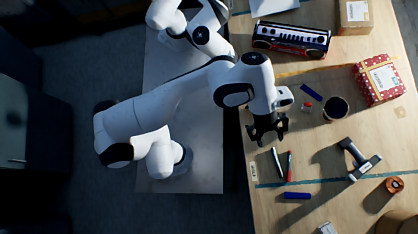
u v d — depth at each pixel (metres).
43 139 2.162
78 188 2.476
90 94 2.646
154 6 1.368
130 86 2.595
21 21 2.442
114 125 0.841
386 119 1.363
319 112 1.423
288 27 1.424
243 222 2.193
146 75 1.735
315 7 1.540
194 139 1.602
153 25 1.386
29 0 2.228
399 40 1.429
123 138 0.886
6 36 2.368
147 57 1.759
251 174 1.416
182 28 1.563
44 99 2.233
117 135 0.860
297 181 1.374
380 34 1.451
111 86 2.627
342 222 1.304
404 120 1.348
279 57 1.516
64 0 2.258
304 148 1.399
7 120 1.862
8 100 1.892
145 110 0.828
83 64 2.726
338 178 1.346
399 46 1.423
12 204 2.551
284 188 1.377
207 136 1.593
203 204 2.271
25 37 2.698
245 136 1.460
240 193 2.240
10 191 2.581
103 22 2.786
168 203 2.319
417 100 1.356
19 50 2.506
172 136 1.627
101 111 0.942
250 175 1.416
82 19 2.515
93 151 2.524
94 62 2.710
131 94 2.577
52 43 2.838
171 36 1.619
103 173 2.466
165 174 1.221
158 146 1.224
